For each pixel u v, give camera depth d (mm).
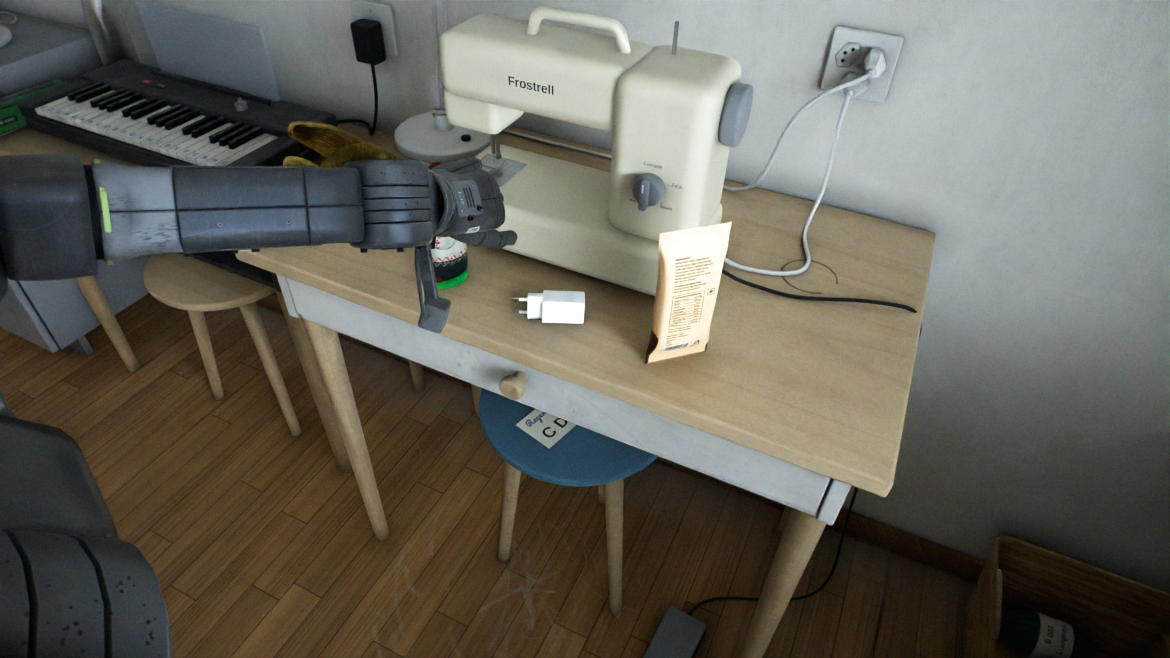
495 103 832
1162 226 892
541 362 792
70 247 429
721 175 840
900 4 877
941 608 1355
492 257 931
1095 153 878
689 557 1424
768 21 958
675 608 1297
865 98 954
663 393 752
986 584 1237
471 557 1408
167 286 1369
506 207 890
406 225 556
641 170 780
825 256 957
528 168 964
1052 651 1227
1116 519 1181
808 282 911
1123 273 947
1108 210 910
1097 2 788
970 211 989
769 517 1502
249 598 1326
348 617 1305
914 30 887
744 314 857
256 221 494
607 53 768
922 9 869
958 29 865
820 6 919
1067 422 1116
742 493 1547
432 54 1234
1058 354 1056
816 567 1415
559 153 1159
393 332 935
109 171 439
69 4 1591
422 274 625
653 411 758
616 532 1178
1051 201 934
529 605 1336
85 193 422
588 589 1364
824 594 1371
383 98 1344
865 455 696
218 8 1394
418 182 561
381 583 1359
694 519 1493
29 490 224
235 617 1297
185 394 1715
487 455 1605
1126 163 869
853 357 805
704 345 797
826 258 954
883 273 932
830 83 963
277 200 501
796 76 985
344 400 1153
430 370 1802
